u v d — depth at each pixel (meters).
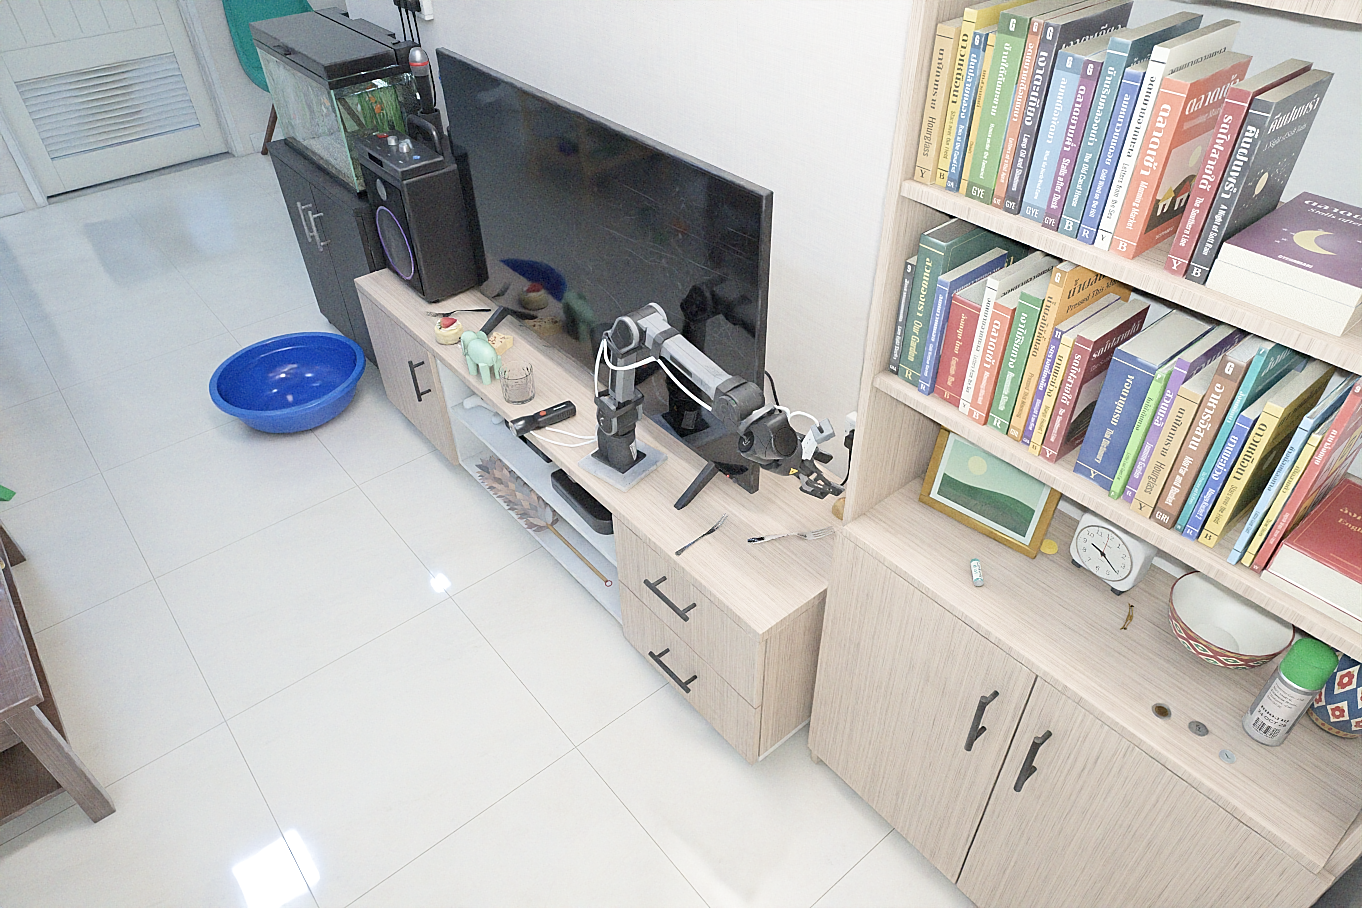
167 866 1.857
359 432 2.980
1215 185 0.871
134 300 3.694
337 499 2.725
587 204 1.856
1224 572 1.020
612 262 1.877
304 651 2.281
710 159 1.902
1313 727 1.202
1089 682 1.263
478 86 2.005
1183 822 1.198
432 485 2.767
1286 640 1.235
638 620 2.085
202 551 2.564
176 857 1.871
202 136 4.819
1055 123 0.975
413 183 2.357
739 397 1.546
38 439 2.982
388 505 2.700
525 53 2.292
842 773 1.889
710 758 2.027
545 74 2.261
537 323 2.296
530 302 2.275
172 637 2.324
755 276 1.528
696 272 1.658
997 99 1.013
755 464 1.793
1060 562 1.441
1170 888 1.270
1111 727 1.227
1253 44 1.030
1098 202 0.968
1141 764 1.212
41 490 2.782
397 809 1.945
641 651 2.155
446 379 2.535
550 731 2.088
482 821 1.921
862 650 1.628
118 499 2.743
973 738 1.412
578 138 1.776
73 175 4.531
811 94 1.609
